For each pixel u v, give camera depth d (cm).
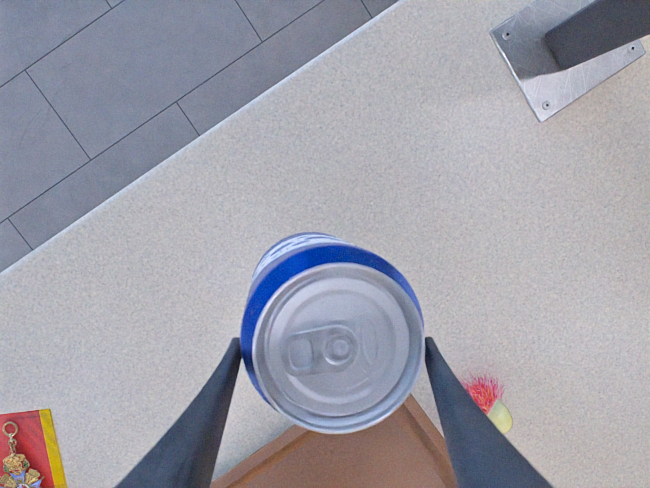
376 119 42.4
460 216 44.0
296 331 14.5
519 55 41.8
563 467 48.3
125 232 42.6
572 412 47.5
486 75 42.3
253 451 46.2
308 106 41.9
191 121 129.0
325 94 41.8
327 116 42.1
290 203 43.0
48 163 128.5
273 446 44.1
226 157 42.1
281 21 126.6
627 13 32.0
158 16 124.8
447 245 44.4
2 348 43.5
